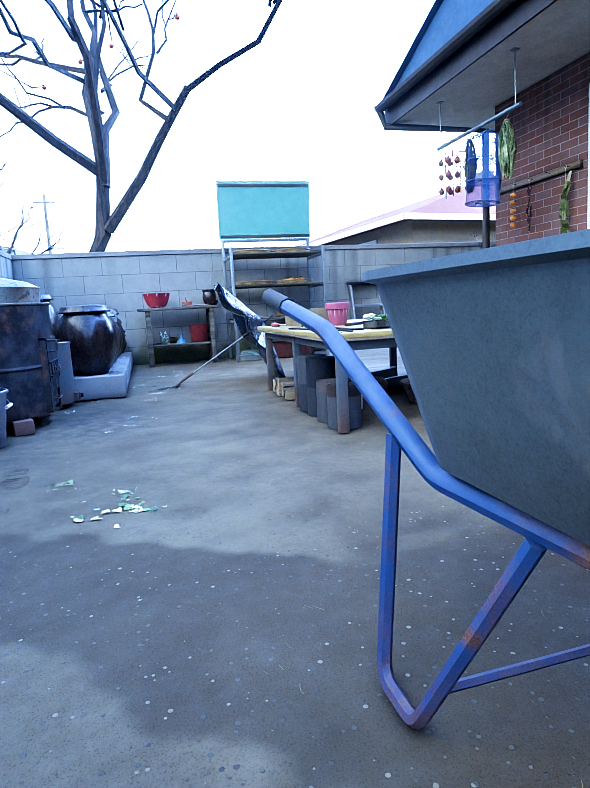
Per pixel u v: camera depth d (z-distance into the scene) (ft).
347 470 5.960
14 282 8.749
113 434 8.454
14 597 3.558
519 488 1.611
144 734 2.358
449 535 4.165
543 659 2.268
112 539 4.437
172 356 20.085
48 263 18.562
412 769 2.093
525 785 1.994
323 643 2.933
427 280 1.714
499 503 1.851
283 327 10.564
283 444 7.220
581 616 3.019
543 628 2.950
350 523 4.521
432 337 1.808
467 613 3.131
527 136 15.772
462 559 3.799
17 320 8.569
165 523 4.714
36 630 3.183
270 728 2.347
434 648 2.842
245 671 2.724
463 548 3.945
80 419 9.814
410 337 1.963
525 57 13.508
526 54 13.338
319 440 7.302
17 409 8.659
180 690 2.632
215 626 3.142
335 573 3.677
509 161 13.620
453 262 1.468
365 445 6.974
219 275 20.135
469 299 1.530
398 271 1.787
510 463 1.612
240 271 20.318
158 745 2.291
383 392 2.567
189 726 2.391
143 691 2.633
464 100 16.346
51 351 9.093
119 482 5.967
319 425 8.253
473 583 3.467
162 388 13.318
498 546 3.948
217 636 3.043
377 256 21.653
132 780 2.114
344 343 2.815
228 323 20.136
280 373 13.100
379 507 4.845
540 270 1.224
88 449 7.530
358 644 2.917
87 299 19.049
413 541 4.111
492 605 1.831
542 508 1.531
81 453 7.351
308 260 20.606
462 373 1.702
